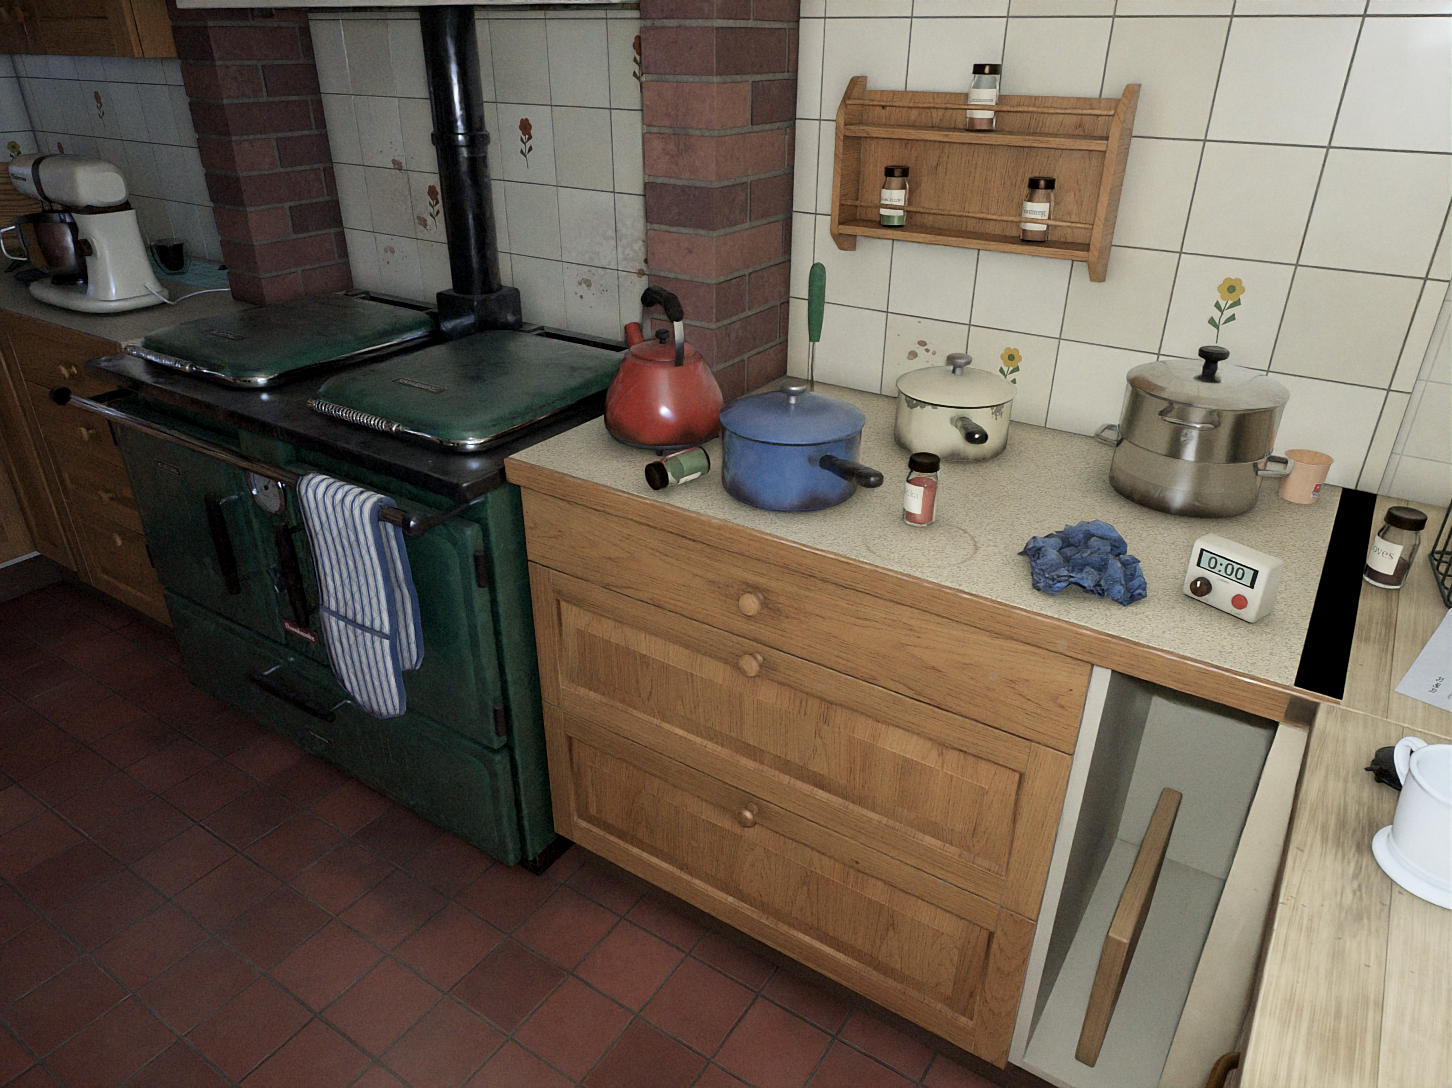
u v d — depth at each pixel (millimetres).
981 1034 1464
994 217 1491
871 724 1356
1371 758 895
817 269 1591
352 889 1927
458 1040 1639
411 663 1652
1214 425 1253
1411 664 1030
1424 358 1329
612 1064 1602
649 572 1473
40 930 1834
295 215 2330
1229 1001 1163
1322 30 1247
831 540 1276
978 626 1158
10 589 2894
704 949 1806
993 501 1386
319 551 1600
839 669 1340
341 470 1722
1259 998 672
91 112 2864
